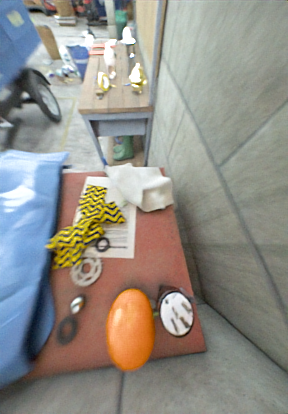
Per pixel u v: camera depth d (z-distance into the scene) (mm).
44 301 186
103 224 247
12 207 234
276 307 141
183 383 139
